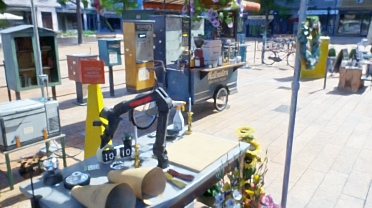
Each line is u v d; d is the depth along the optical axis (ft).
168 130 7.088
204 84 17.638
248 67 38.141
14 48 16.044
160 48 25.292
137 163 5.188
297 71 5.844
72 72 19.777
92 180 5.009
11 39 15.854
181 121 7.329
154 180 4.702
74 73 19.656
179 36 26.036
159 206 4.312
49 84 17.937
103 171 5.318
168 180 5.033
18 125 9.831
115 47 21.753
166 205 4.413
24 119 9.957
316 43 5.944
